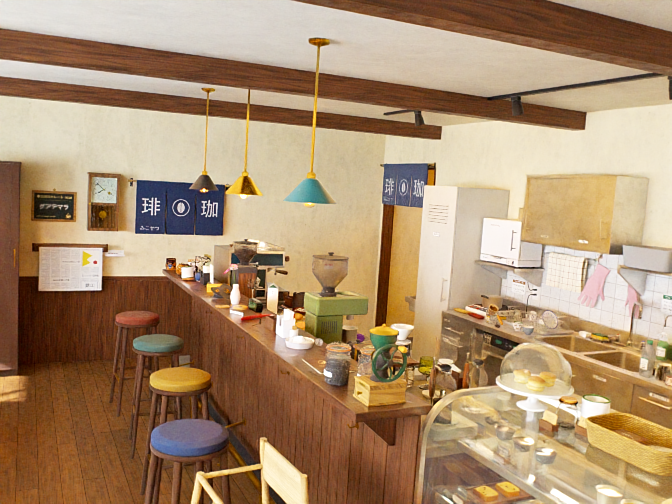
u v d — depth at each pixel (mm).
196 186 4656
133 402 4343
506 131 5427
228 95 4981
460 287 5276
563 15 2134
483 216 5290
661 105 4085
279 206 6816
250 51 3244
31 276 5863
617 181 4043
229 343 4445
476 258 5310
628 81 3276
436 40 2764
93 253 5990
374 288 7430
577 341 4504
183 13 2566
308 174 2939
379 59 3247
